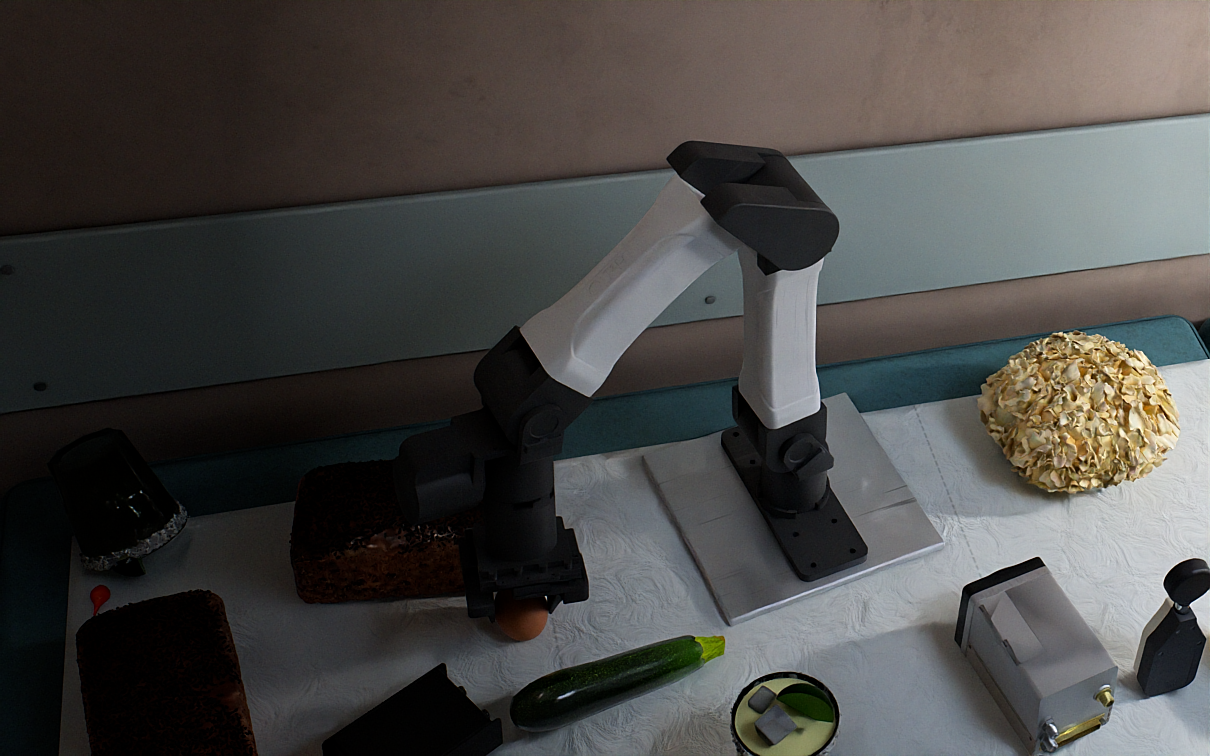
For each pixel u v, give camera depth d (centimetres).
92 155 153.1
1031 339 201.8
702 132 173.6
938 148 183.7
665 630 164.7
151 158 155.2
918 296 197.7
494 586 150.1
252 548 165.0
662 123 171.4
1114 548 180.0
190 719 142.5
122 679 144.5
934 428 188.9
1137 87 189.4
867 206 185.3
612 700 154.6
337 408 179.5
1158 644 162.5
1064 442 178.6
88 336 162.8
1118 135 191.2
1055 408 180.5
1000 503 182.3
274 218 161.7
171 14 147.6
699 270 147.5
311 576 158.4
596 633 163.4
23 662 152.8
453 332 176.9
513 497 149.6
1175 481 188.2
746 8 166.5
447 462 144.4
